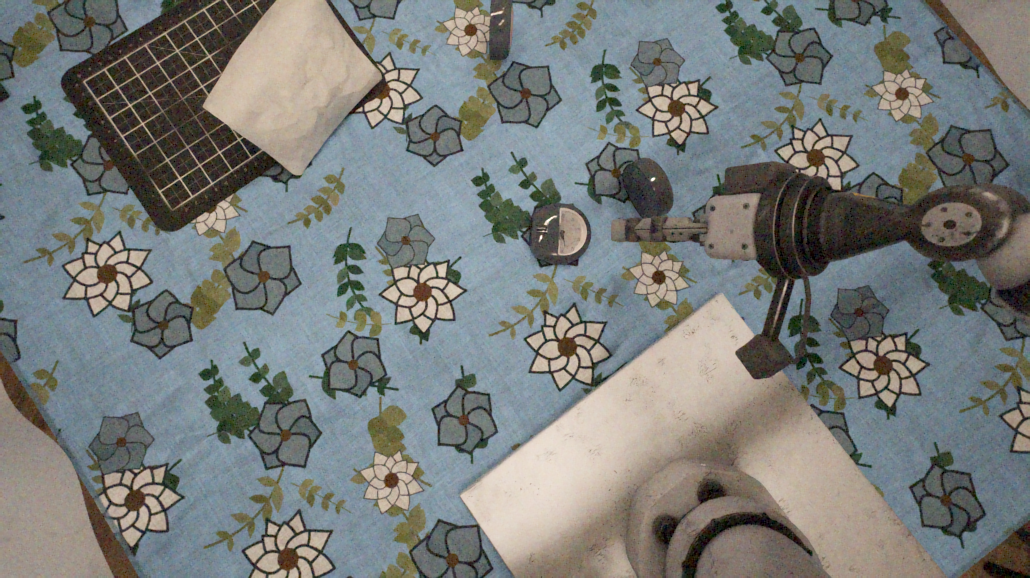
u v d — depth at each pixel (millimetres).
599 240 530
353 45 503
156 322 513
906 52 561
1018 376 517
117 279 518
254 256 523
